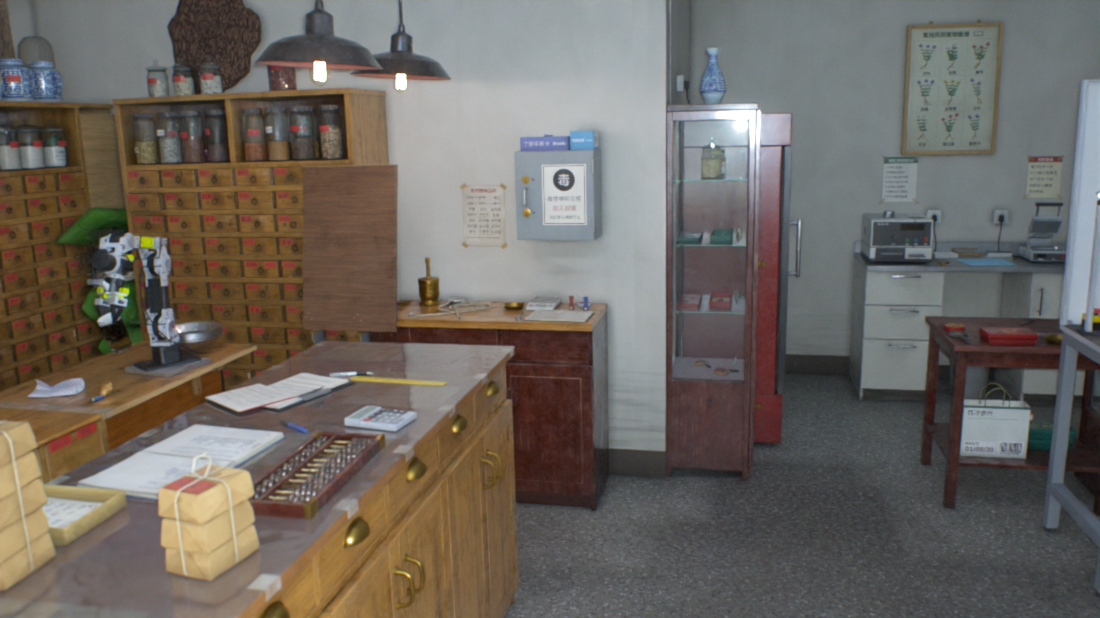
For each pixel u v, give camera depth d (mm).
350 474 1825
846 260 5705
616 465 4259
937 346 4145
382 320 3780
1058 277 4910
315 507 1659
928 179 5490
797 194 5685
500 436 2830
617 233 4019
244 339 4108
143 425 3044
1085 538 3461
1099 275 3336
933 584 3158
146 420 3060
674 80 4324
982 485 4012
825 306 5796
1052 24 5150
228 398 2391
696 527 3682
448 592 2324
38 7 4425
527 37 3920
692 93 5694
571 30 3871
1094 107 3216
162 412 3147
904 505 3830
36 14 4436
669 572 3312
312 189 3828
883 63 5404
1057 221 5065
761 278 4398
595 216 3833
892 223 5120
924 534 3550
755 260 3921
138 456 1949
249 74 4248
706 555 3436
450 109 4067
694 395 4116
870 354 5232
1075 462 3696
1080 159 3249
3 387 3793
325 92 3756
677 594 3152
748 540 3551
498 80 3989
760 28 5519
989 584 3142
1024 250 5188
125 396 2811
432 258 4242
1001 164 5377
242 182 3940
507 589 2945
